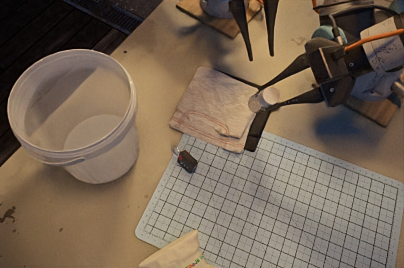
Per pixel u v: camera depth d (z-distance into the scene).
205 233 0.596
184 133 0.687
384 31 0.413
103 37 1.937
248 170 0.653
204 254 0.580
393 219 0.615
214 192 0.631
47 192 0.626
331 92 0.476
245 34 0.517
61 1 2.046
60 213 0.609
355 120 0.712
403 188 0.643
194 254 0.538
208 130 0.686
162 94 0.732
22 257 0.574
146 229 0.597
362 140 0.691
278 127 0.701
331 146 0.683
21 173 0.642
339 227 0.606
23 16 1.983
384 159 0.672
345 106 0.728
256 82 0.752
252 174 0.649
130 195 0.627
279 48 0.798
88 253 0.579
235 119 0.688
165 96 0.729
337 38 0.468
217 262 0.575
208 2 0.807
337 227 0.606
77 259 0.574
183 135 0.684
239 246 0.588
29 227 0.597
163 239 0.590
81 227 0.599
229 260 0.577
